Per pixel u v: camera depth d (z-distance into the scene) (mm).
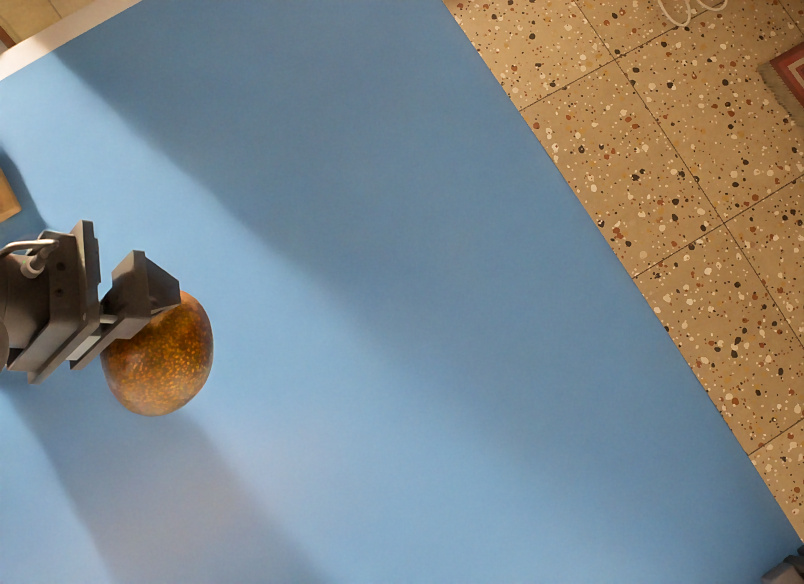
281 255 905
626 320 901
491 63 1745
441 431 874
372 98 942
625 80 1746
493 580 846
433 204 920
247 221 912
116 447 862
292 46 952
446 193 923
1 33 1305
